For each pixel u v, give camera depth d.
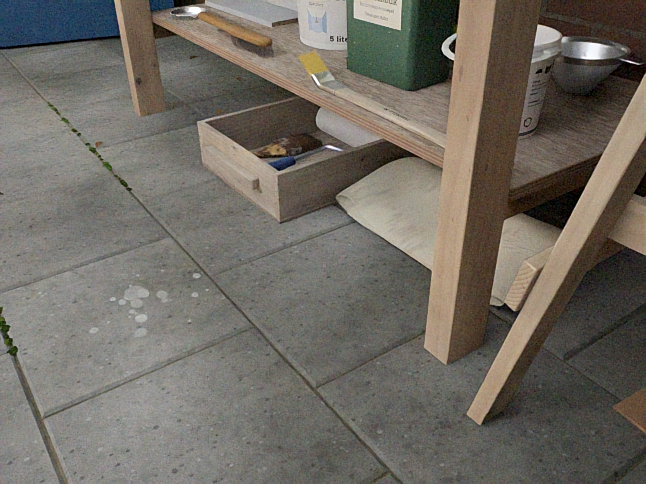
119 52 2.078
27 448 0.716
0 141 1.462
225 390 0.787
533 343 0.640
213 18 1.285
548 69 0.795
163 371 0.817
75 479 0.679
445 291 0.769
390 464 0.693
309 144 1.366
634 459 0.695
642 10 0.993
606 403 0.761
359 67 1.072
